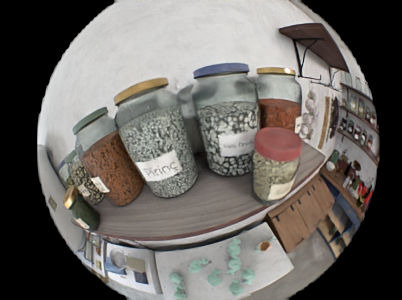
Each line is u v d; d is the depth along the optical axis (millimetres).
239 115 163
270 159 117
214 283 282
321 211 538
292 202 732
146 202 198
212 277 337
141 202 198
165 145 160
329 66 299
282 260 333
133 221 155
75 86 121
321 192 673
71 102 135
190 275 382
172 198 204
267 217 746
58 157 154
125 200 184
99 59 130
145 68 203
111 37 106
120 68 177
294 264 477
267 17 160
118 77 187
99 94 184
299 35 148
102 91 184
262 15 156
